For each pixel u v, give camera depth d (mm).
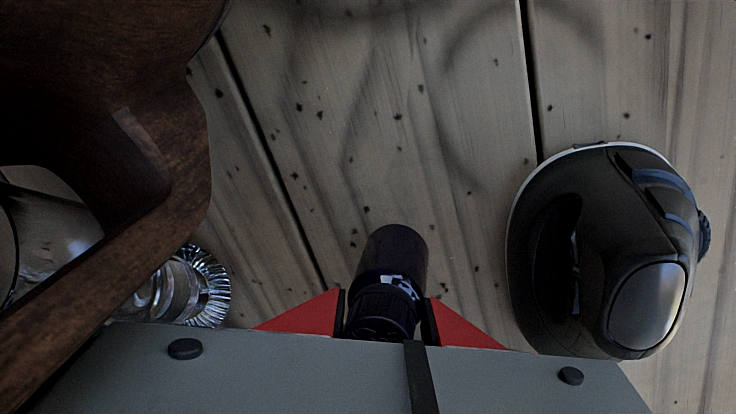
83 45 84
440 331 150
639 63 164
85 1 80
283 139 176
